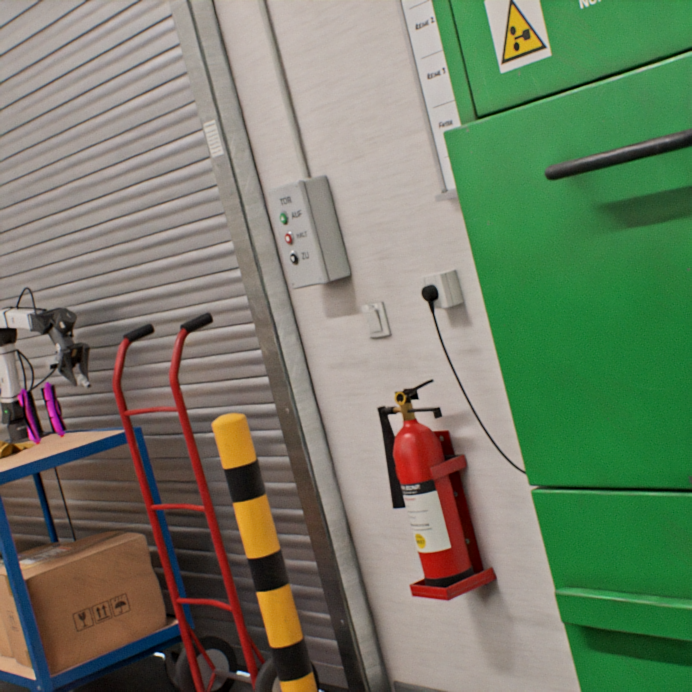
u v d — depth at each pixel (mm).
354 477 3755
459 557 3334
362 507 3762
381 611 3821
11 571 4082
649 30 1738
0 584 4349
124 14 3964
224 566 3844
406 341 3417
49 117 4501
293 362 3755
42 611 4177
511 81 1945
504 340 2035
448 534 3322
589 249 1855
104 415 4778
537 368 1995
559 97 1828
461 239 3159
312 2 3365
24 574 4222
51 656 4186
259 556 3589
